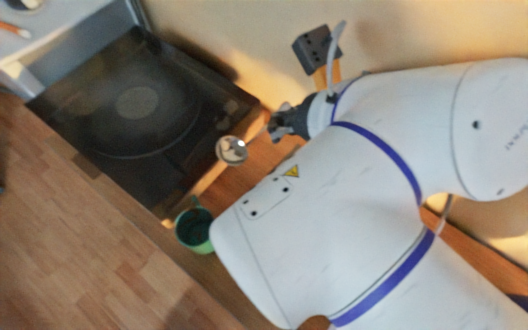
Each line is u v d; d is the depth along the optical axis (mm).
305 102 390
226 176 744
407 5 414
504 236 630
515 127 196
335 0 480
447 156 193
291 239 192
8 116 1725
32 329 1243
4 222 1443
